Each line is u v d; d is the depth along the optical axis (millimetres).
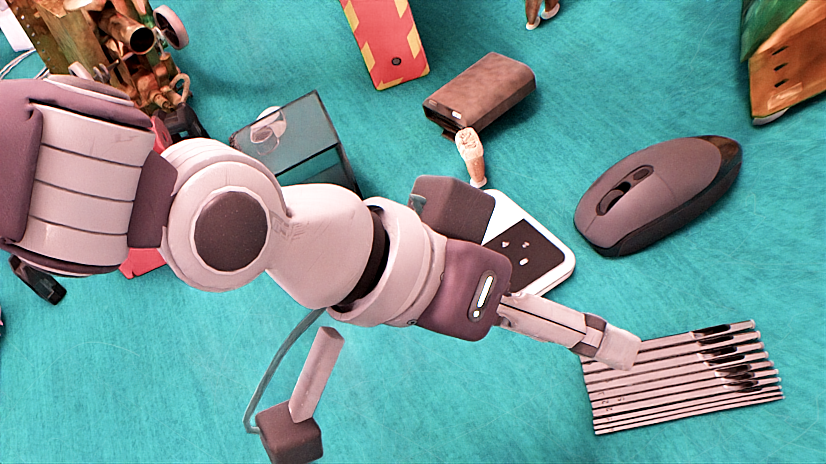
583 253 391
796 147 354
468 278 217
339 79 583
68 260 179
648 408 334
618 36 445
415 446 396
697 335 330
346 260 207
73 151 163
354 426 423
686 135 386
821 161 345
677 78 407
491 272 218
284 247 199
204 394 502
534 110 456
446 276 220
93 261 183
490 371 392
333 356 248
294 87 611
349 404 432
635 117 409
